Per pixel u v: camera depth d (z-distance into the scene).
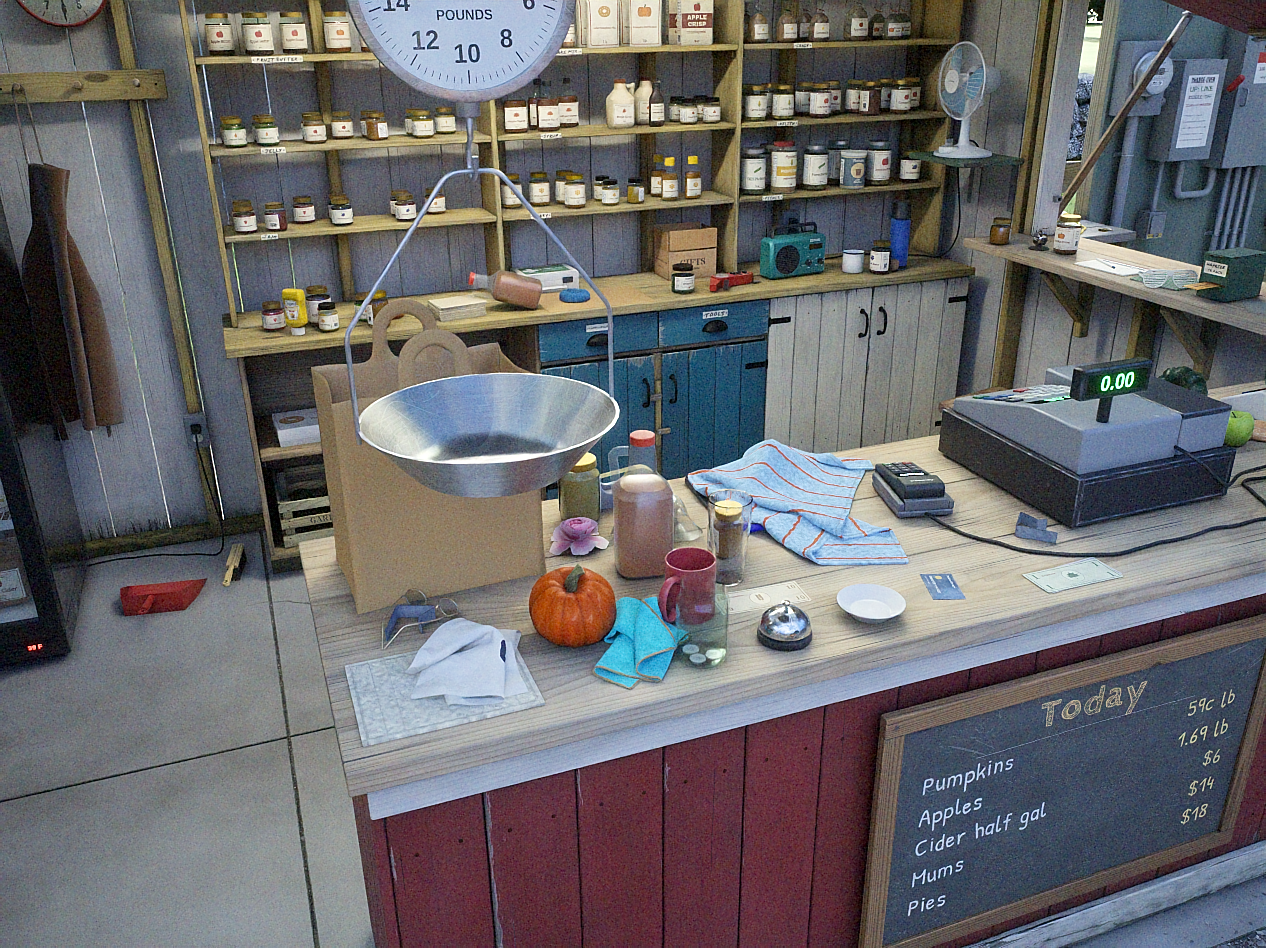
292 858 2.483
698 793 1.684
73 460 3.807
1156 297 3.121
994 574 1.812
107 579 3.733
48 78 3.273
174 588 3.667
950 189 4.433
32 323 3.495
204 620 3.470
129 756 2.834
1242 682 2.046
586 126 3.872
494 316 3.633
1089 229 4.601
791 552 1.895
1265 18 3.658
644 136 4.061
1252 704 2.080
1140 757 2.018
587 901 1.684
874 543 1.913
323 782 2.728
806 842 1.817
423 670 1.549
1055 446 1.974
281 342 3.376
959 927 1.999
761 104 3.931
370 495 1.662
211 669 3.208
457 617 1.705
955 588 1.768
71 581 3.438
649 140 4.048
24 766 2.802
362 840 1.933
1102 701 1.913
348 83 3.671
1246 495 2.090
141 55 3.422
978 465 2.177
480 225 4.016
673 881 1.737
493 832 1.564
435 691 1.492
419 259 3.982
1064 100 3.735
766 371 4.079
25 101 3.274
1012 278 4.054
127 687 3.127
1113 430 1.925
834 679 1.671
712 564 1.654
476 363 1.856
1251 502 2.061
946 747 1.808
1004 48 4.011
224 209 3.678
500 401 1.501
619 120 3.758
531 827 1.587
